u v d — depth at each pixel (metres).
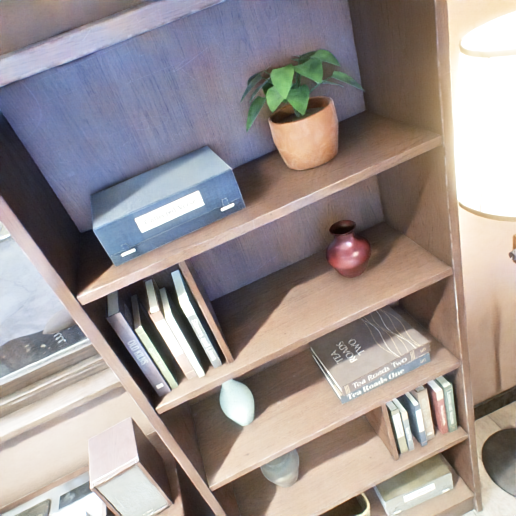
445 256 1.029
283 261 1.221
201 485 1.113
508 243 1.473
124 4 0.859
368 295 1.034
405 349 1.198
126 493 1.093
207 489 1.127
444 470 1.551
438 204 0.962
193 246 0.803
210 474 1.159
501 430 1.820
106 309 0.876
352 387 1.176
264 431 1.211
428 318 1.270
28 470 1.320
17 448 1.271
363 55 0.991
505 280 1.554
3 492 1.330
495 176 0.944
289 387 1.303
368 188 1.192
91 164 0.957
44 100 0.878
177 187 0.820
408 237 1.164
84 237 0.991
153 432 1.382
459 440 1.380
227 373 0.974
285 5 0.926
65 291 0.767
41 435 1.275
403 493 1.533
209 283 1.184
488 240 1.440
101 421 1.316
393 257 1.117
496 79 0.853
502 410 1.899
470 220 1.377
